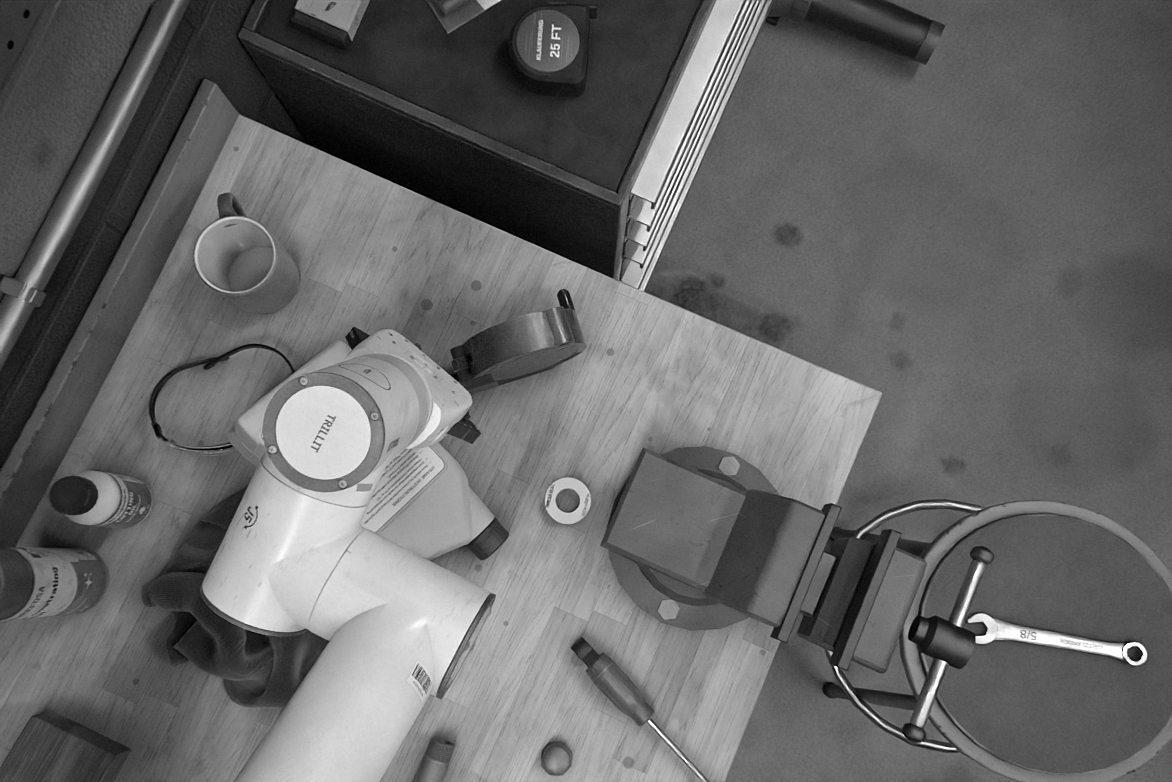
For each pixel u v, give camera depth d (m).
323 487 0.745
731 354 1.206
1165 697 1.448
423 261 1.217
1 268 0.988
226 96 1.232
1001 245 2.147
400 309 1.211
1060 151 2.169
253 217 1.223
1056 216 2.154
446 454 1.136
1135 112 2.178
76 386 1.149
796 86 2.185
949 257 2.144
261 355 1.204
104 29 0.988
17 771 1.115
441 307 1.211
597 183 1.185
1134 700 1.447
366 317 1.209
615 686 1.132
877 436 2.101
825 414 1.198
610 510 1.184
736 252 2.144
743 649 1.167
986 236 2.149
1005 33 2.197
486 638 1.168
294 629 0.788
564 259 1.218
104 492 1.087
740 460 1.176
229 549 0.773
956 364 2.119
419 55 1.202
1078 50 2.193
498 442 1.193
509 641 1.167
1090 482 2.092
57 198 1.010
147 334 1.206
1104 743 1.441
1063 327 2.128
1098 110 2.179
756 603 0.989
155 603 1.136
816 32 2.198
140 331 1.207
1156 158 2.167
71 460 1.190
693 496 1.059
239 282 1.206
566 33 1.159
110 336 1.169
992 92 2.183
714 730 1.157
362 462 0.740
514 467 1.190
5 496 1.116
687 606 1.151
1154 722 1.444
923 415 2.107
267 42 1.194
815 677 2.047
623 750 1.154
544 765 1.132
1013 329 2.127
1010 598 1.462
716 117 1.811
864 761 2.029
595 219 1.255
